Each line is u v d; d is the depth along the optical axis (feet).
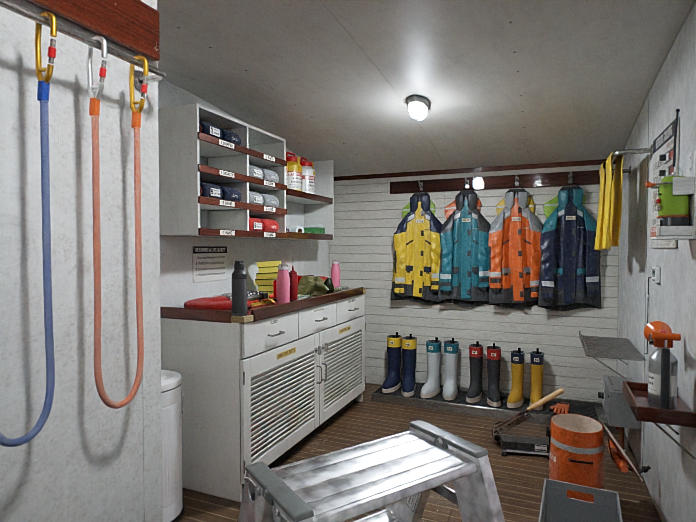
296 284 9.056
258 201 8.903
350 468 2.927
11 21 2.331
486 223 11.879
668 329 5.698
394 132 10.152
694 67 5.343
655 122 7.288
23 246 2.395
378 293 13.229
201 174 7.704
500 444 9.248
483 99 8.321
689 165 5.371
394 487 2.698
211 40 6.464
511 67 7.107
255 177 8.699
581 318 11.246
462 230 11.998
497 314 11.994
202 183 7.570
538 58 6.803
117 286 2.920
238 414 7.128
